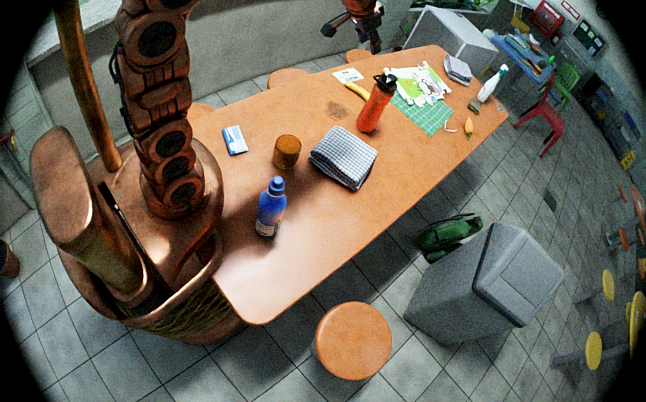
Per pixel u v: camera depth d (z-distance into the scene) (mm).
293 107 1066
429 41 1938
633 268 2905
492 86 1402
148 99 363
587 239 2590
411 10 2522
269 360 1330
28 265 1066
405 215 1935
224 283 732
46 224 304
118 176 646
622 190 2814
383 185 1013
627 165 4582
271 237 825
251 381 1257
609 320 2168
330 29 574
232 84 2035
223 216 812
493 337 1700
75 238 316
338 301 1564
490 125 1421
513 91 3514
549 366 1700
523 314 1034
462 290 1167
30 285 1027
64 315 1061
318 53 2405
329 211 911
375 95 952
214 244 756
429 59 1552
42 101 915
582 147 3754
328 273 823
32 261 1088
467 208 2133
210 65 1732
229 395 1193
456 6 3429
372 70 1316
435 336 1554
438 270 1569
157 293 668
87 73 393
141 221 619
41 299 1031
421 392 1429
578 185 3043
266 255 798
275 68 2215
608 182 3699
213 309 992
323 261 835
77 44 326
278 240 827
